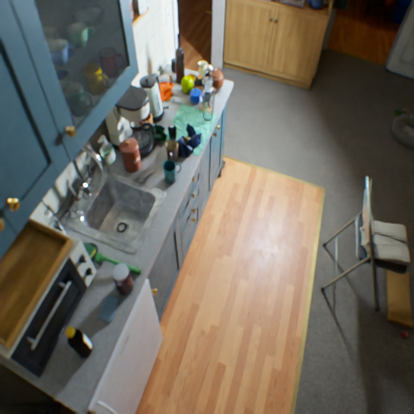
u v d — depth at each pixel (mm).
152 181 1778
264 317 2306
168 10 2264
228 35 3779
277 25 3480
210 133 2030
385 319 2311
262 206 2870
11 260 1190
